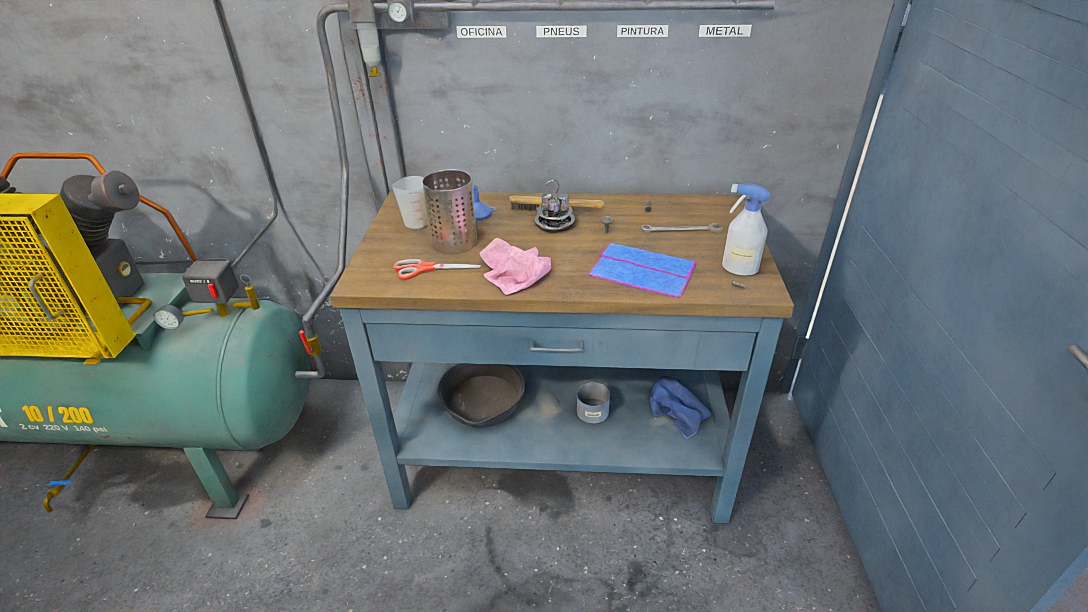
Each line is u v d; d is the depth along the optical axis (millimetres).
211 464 1812
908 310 1522
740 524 1873
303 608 1690
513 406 1858
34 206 1303
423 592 1720
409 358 1552
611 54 1633
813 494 1954
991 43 1225
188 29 1660
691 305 1387
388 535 1865
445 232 1534
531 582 1737
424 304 1431
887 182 1620
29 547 1854
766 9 1478
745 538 1835
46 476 2065
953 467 1347
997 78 1211
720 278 1462
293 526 1895
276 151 1856
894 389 1583
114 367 1650
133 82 1756
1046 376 1088
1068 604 1661
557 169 1836
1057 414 1064
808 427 2141
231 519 1919
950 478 1355
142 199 1613
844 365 1867
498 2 1502
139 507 1961
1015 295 1162
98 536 1880
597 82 1678
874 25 1553
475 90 1711
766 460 2065
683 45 1608
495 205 1780
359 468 2068
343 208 1732
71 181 1492
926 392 1444
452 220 1514
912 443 1504
